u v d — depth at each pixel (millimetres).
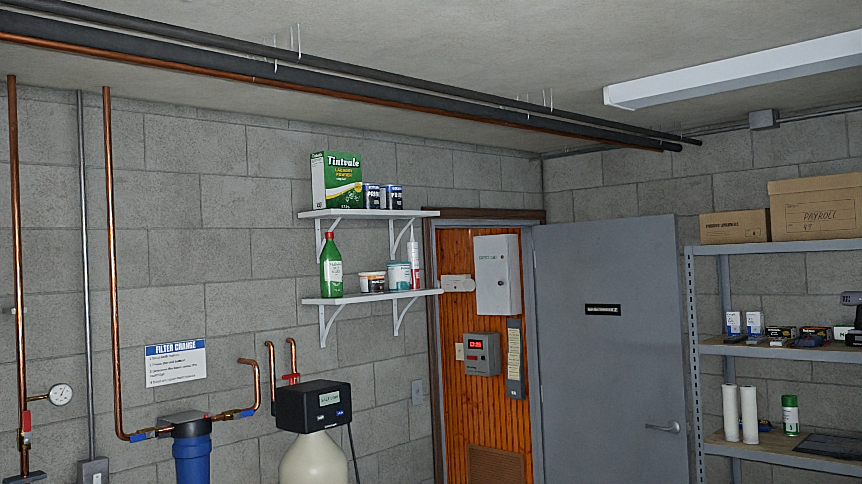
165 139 2452
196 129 2540
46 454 2123
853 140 3039
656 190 3661
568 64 2201
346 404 2583
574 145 3913
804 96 2873
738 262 3380
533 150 4029
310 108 2650
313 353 2868
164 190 2440
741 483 3383
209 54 1643
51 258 2162
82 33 1434
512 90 2516
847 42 1996
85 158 2252
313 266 2891
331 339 2939
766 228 2995
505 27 1810
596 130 2938
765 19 1848
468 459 4569
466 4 1630
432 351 3360
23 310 2011
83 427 2205
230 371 2589
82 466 2149
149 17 1615
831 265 3105
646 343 3532
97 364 2246
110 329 2281
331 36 1815
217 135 2601
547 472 4011
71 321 2195
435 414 3353
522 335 4266
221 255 2587
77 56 1879
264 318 2707
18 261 2004
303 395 2453
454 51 2001
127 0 1507
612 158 3833
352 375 3012
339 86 1930
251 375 2652
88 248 2244
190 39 1505
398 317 3229
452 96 2565
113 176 2314
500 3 1635
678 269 3413
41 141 2159
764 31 1954
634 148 3743
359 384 3038
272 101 2506
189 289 2488
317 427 2482
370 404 3078
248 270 2667
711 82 2281
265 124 2757
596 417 3760
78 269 2219
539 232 4021
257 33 1763
